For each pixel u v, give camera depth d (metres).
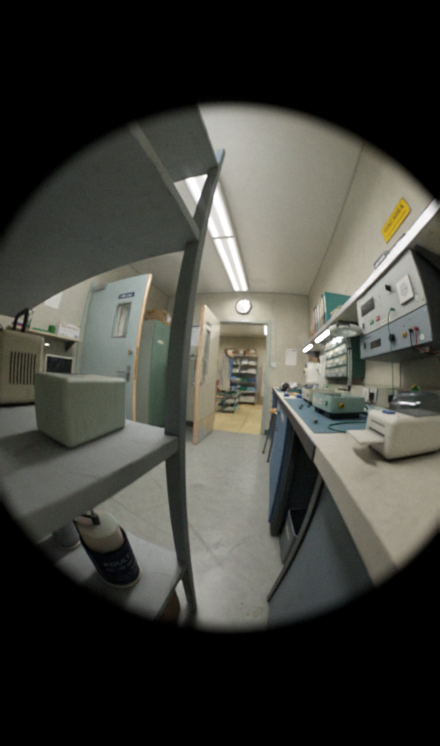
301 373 3.301
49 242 0.202
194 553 0.660
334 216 1.251
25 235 0.141
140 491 1.218
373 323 0.665
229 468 1.928
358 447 0.288
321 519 0.292
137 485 1.297
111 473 0.142
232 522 1.001
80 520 0.184
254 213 1.479
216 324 3.368
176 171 0.344
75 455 0.148
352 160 0.518
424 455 0.170
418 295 0.329
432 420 0.168
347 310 0.992
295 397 1.394
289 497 0.883
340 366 1.399
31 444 0.120
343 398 0.548
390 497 0.112
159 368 3.058
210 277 3.049
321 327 1.547
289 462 0.866
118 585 0.140
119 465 0.162
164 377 3.238
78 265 0.334
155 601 0.133
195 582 0.439
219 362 8.039
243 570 0.546
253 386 7.712
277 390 2.211
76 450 0.160
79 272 0.370
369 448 0.271
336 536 0.196
